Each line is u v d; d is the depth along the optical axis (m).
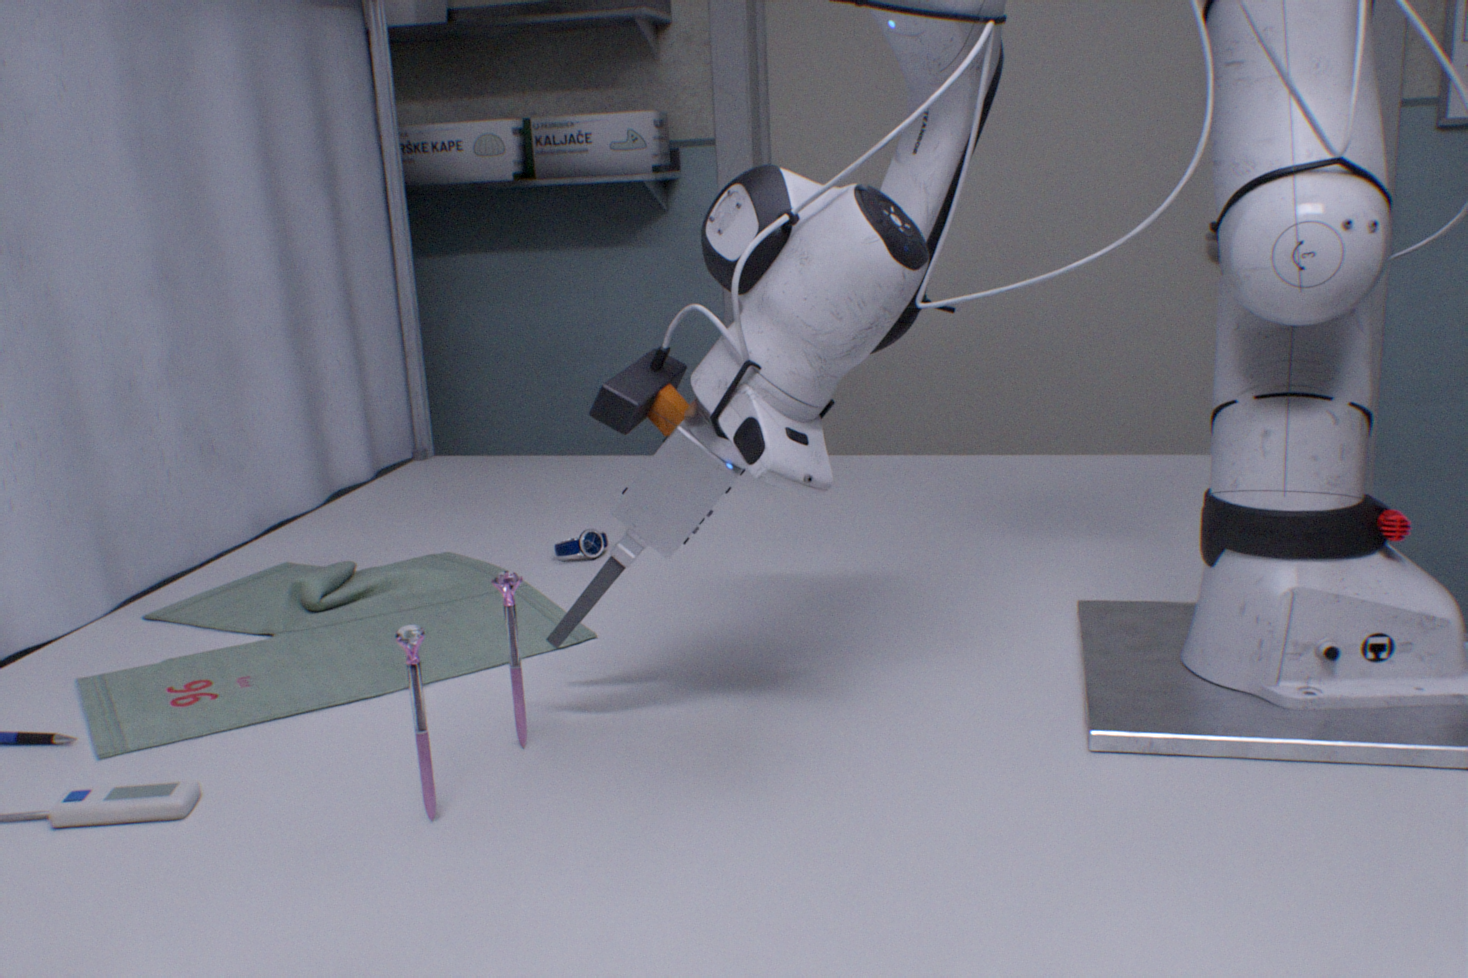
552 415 2.533
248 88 1.652
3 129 1.272
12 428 1.274
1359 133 0.895
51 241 1.339
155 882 0.851
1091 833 0.851
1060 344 2.393
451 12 2.370
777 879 0.816
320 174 1.828
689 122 2.331
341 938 0.777
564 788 0.951
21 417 1.284
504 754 1.012
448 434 2.593
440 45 2.395
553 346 2.496
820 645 1.203
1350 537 0.979
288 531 1.696
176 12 1.534
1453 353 2.152
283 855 0.877
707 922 0.774
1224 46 0.932
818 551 1.490
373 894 0.823
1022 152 2.322
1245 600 1.007
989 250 2.378
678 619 1.291
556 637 1.014
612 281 2.438
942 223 0.999
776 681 1.125
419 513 1.752
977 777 0.934
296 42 1.766
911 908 0.777
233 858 0.876
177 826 0.925
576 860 0.851
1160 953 0.721
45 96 1.324
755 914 0.779
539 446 2.556
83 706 1.151
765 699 1.089
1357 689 0.984
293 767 1.009
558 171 2.251
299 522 1.739
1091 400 2.406
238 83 1.631
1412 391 2.180
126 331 1.442
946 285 2.411
